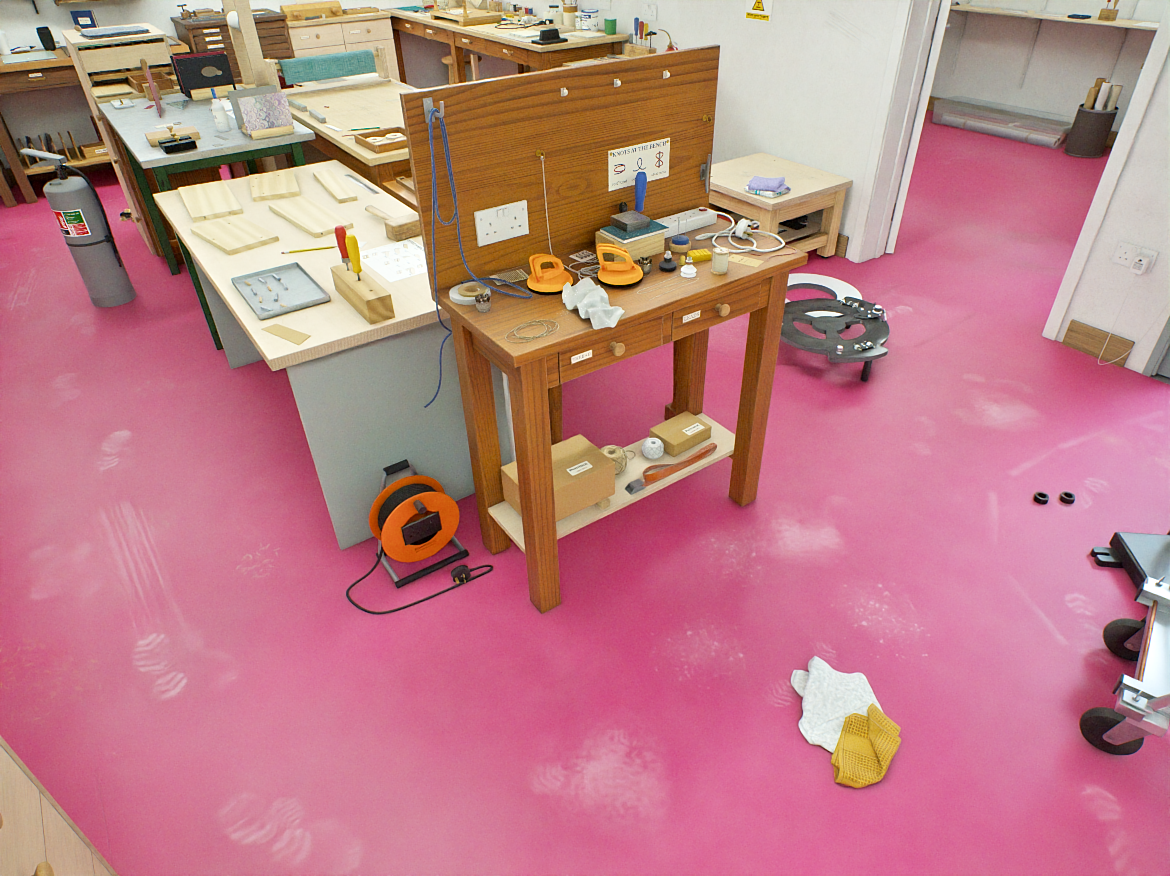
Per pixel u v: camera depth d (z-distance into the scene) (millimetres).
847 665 2001
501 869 1602
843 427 2876
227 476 2713
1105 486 2565
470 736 1856
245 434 2924
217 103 3169
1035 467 2656
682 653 2044
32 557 2398
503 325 1726
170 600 2238
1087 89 5751
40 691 1989
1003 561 2294
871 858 1604
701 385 2551
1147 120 2818
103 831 1686
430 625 2141
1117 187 2976
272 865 1619
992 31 6159
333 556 2373
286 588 2267
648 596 2211
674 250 2050
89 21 5195
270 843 1657
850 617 2131
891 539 2381
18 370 3363
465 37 5462
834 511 2493
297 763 1808
